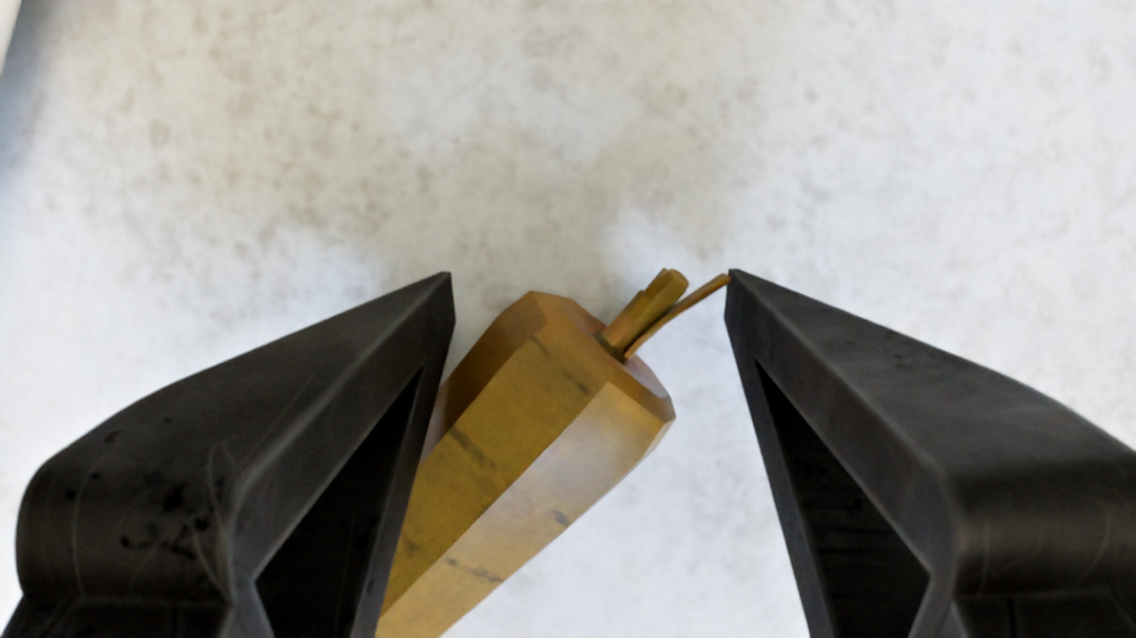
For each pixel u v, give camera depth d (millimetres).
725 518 163
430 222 154
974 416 84
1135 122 153
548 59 150
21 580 72
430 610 138
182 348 156
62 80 149
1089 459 75
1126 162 154
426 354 131
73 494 73
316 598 106
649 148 153
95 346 156
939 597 75
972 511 72
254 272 154
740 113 152
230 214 153
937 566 75
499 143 152
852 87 152
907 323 158
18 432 158
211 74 149
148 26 148
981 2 150
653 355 158
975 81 152
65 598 73
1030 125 153
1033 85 152
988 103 153
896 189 154
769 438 126
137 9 147
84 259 153
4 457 158
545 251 155
